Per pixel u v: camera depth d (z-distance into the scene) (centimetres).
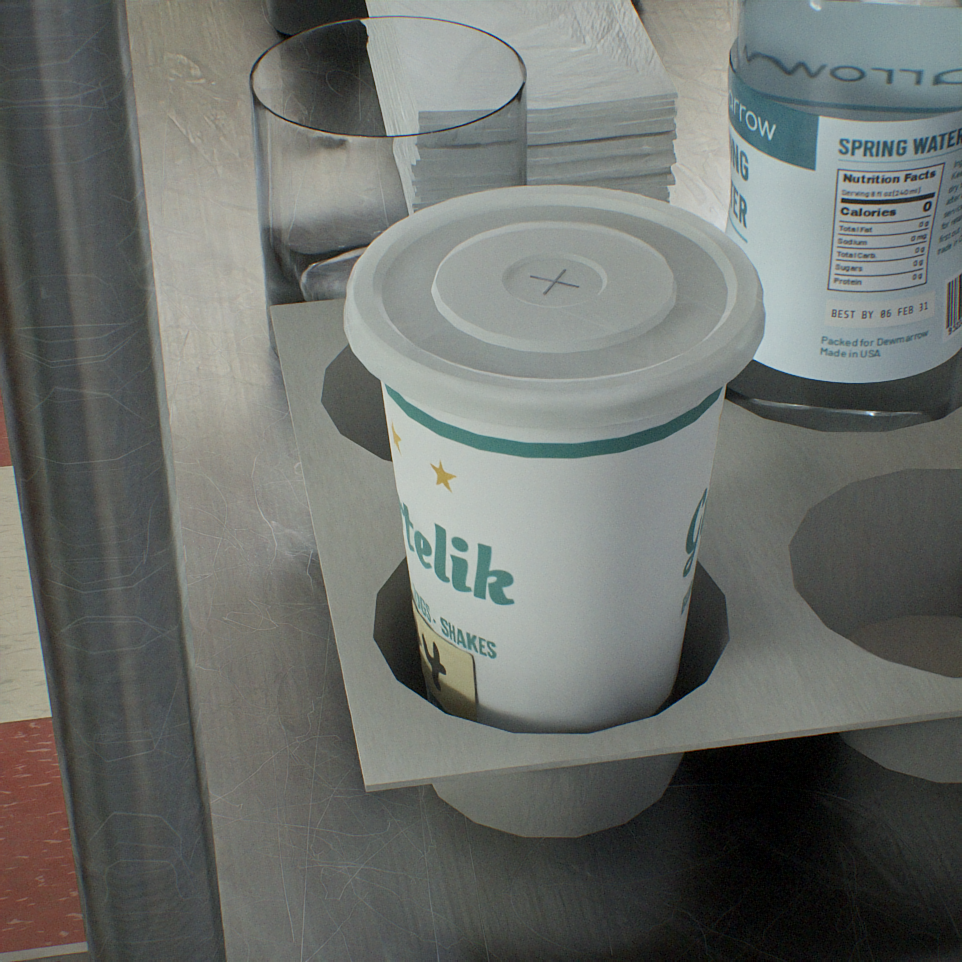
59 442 35.5
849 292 63.1
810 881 56.6
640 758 56.1
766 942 55.0
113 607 37.5
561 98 79.9
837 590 63.2
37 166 32.8
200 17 98.3
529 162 80.2
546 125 79.5
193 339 77.3
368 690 55.8
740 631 57.5
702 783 59.5
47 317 34.2
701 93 91.9
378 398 70.0
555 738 54.4
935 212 62.2
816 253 62.8
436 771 53.4
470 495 51.8
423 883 56.7
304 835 58.1
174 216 84.2
